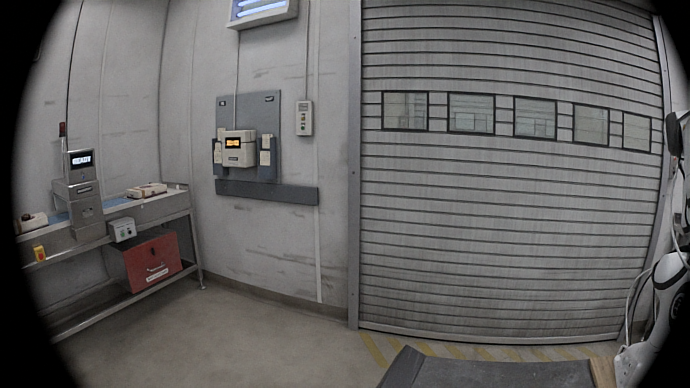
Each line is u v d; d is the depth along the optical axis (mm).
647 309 1376
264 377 1535
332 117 1970
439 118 1713
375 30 1739
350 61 1784
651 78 1158
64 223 1241
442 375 700
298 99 2027
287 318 2196
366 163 1888
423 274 1883
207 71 2257
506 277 1719
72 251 1274
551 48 1410
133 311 1917
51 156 1444
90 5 1472
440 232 1807
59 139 1508
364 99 1826
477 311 1802
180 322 1939
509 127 1579
